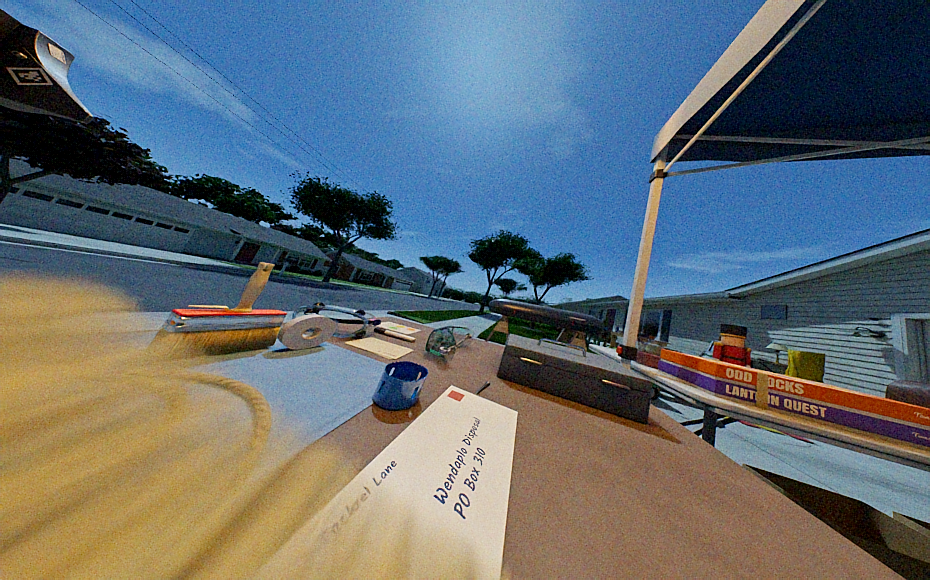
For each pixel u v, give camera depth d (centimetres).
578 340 239.3
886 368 233.0
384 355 35.0
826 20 54.8
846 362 260.9
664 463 20.6
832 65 62.5
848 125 72.6
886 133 69.2
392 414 19.7
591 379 31.9
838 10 52.9
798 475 115.1
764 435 165.4
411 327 66.1
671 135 76.4
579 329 246.9
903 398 54.6
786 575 12.1
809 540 14.8
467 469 14.9
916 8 52.0
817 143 72.2
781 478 81.6
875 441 37.1
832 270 289.8
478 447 17.4
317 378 23.4
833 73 63.7
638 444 23.2
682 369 57.1
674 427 29.7
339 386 22.6
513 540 11.0
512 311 274.3
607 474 17.4
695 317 495.5
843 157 70.7
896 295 240.2
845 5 52.0
